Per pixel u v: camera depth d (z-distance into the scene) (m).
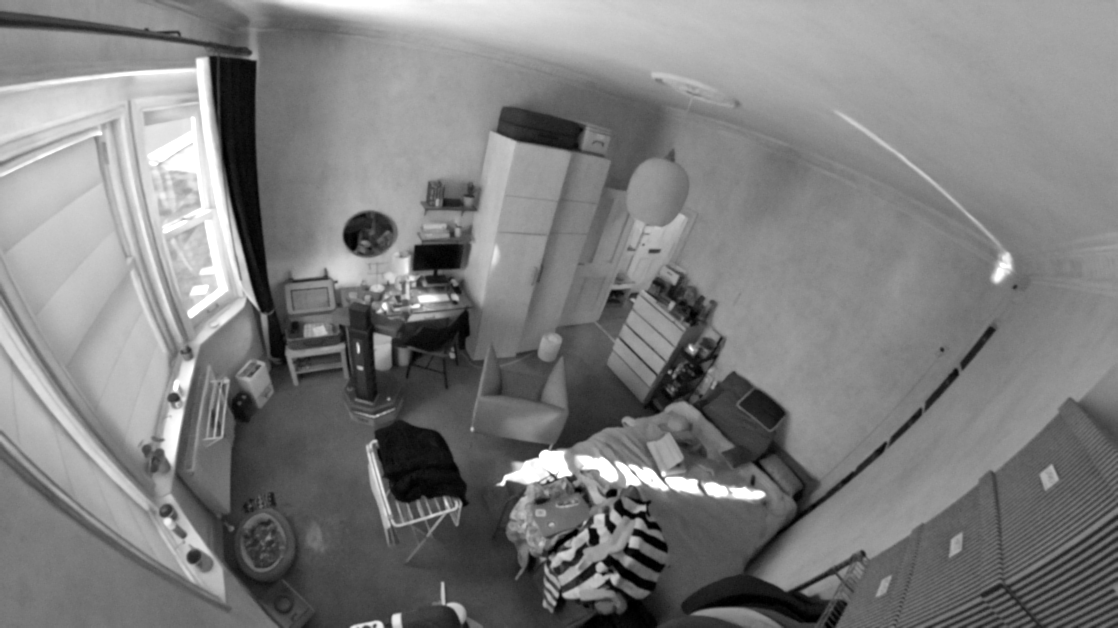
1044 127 0.278
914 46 0.365
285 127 2.145
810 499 2.702
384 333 2.474
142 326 1.340
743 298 3.234
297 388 2.936
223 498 1.715
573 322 4.967
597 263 4.476
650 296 3.725
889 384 2.142
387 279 3.420
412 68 2.360
